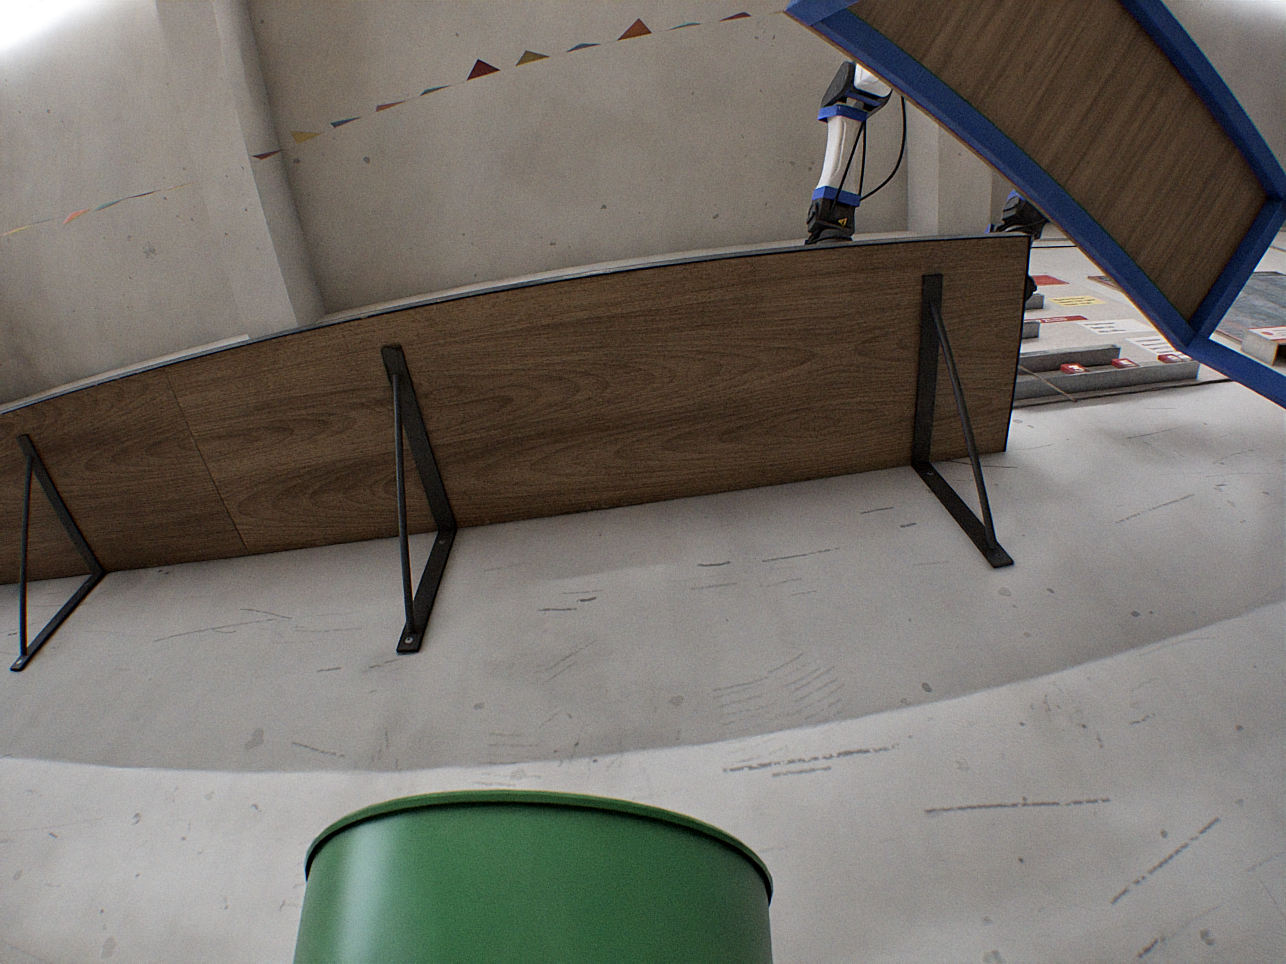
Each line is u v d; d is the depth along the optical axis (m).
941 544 0.794
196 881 0.478
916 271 0.812
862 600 0.729
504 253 2.705
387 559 0.934
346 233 2.600
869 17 0.629
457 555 0.922
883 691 0.608
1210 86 0.620
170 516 0.942
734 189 2.616
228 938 0.430
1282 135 2.399
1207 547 0.685
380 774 0.591
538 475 0.942
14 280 2.489
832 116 1.050
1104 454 0.916
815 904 0.432
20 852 0.484
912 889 0.427
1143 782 0.450
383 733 0.639
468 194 2.563
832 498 0.924
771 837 0.491
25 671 0.762
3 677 0.750
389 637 0.777
